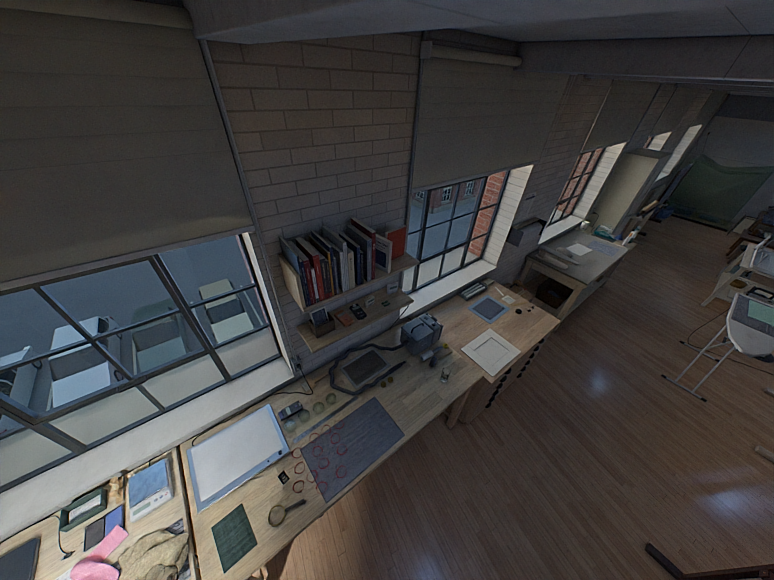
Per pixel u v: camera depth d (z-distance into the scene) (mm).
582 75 2169
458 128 1621
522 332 2480
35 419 1247
